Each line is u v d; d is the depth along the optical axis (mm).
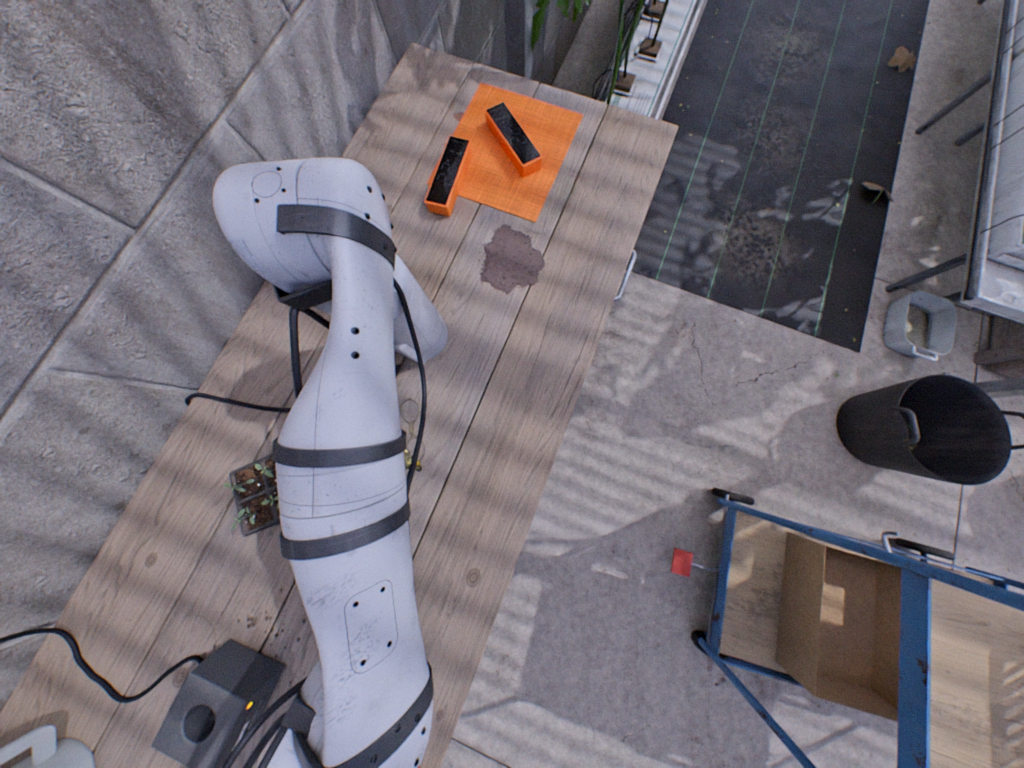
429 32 754
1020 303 1124
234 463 499
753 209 1546
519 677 1162
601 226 579
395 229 581
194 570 469
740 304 1447
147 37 358
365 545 226
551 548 1249
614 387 1376
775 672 994
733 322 1433
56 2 299
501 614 1204
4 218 316
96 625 455
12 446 377
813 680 872
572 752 1116
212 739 375
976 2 1810
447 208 563
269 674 421
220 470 497
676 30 1263
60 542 454
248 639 450
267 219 217
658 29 1160
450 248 572
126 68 352
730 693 1148
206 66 412
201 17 392
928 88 1690
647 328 1430
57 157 331
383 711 231
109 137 359
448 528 478
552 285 556
